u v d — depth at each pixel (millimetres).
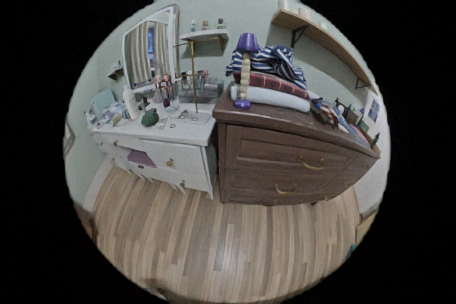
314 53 301
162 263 370
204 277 352
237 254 522
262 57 243
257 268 416
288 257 442
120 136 353
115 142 367
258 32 315
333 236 428
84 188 344
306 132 209
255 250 540
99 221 342
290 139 251
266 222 714
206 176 479
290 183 427
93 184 531
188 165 419
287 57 192
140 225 566
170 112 443
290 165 330
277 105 251
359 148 186
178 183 602
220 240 608
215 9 211
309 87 478
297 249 478
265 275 352
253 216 760
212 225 697
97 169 650
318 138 231
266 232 648
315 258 334
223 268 429
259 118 208
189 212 759
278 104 249
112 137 374
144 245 441
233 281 334
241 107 214
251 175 400
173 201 809
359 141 191
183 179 537
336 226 500
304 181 413
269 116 204
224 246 572
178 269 368
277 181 424
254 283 302
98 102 399
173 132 327
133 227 525
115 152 529
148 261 335
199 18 260
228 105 229
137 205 696
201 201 844
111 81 483
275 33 295
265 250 531
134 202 708
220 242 596
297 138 245
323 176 364
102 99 438
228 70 332
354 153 227
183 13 211
